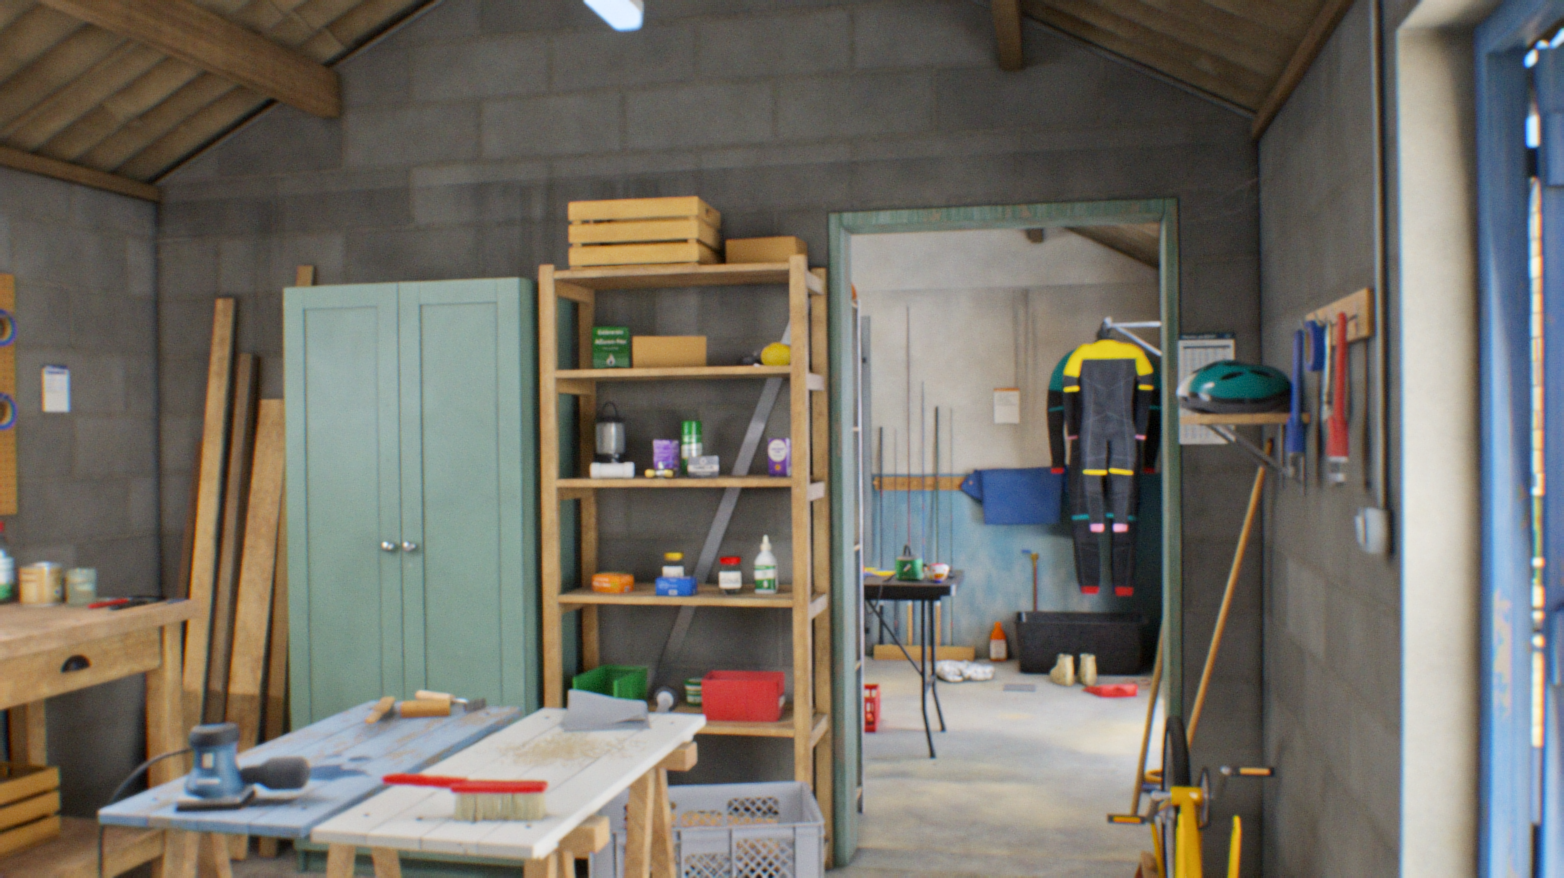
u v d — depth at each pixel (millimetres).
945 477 7768
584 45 4240
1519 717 2141
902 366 7838
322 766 2503
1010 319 7698
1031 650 7235
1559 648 2089
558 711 2995
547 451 3895
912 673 7318
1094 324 7594
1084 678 6898
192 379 4568
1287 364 3364
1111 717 6134
